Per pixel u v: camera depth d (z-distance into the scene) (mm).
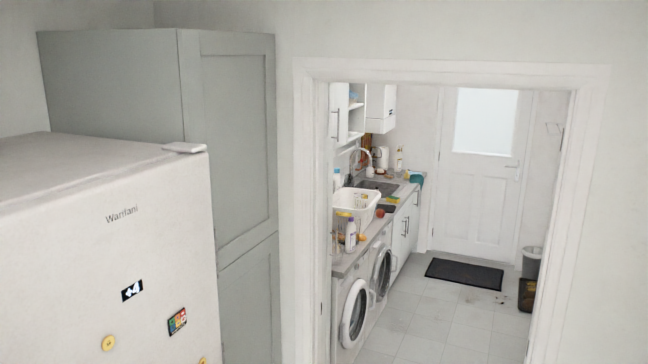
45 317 788
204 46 1269
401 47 1477
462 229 4723
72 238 820
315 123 1699
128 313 970
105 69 1320
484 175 4488
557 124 3906
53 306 800
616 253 1373
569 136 1350
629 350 1429
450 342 3377
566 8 1263
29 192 811
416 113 4503
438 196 4735
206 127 1335
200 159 1132
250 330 1728
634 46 1221
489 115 4333
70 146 1188
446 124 4511
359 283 2900
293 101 1670
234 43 1396
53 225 782
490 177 4476
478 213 4612
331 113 2266
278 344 1954
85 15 1558
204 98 1310
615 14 1220
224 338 1566
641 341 1408
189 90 1234
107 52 1300
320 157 1752
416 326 3572
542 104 4023
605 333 1447
